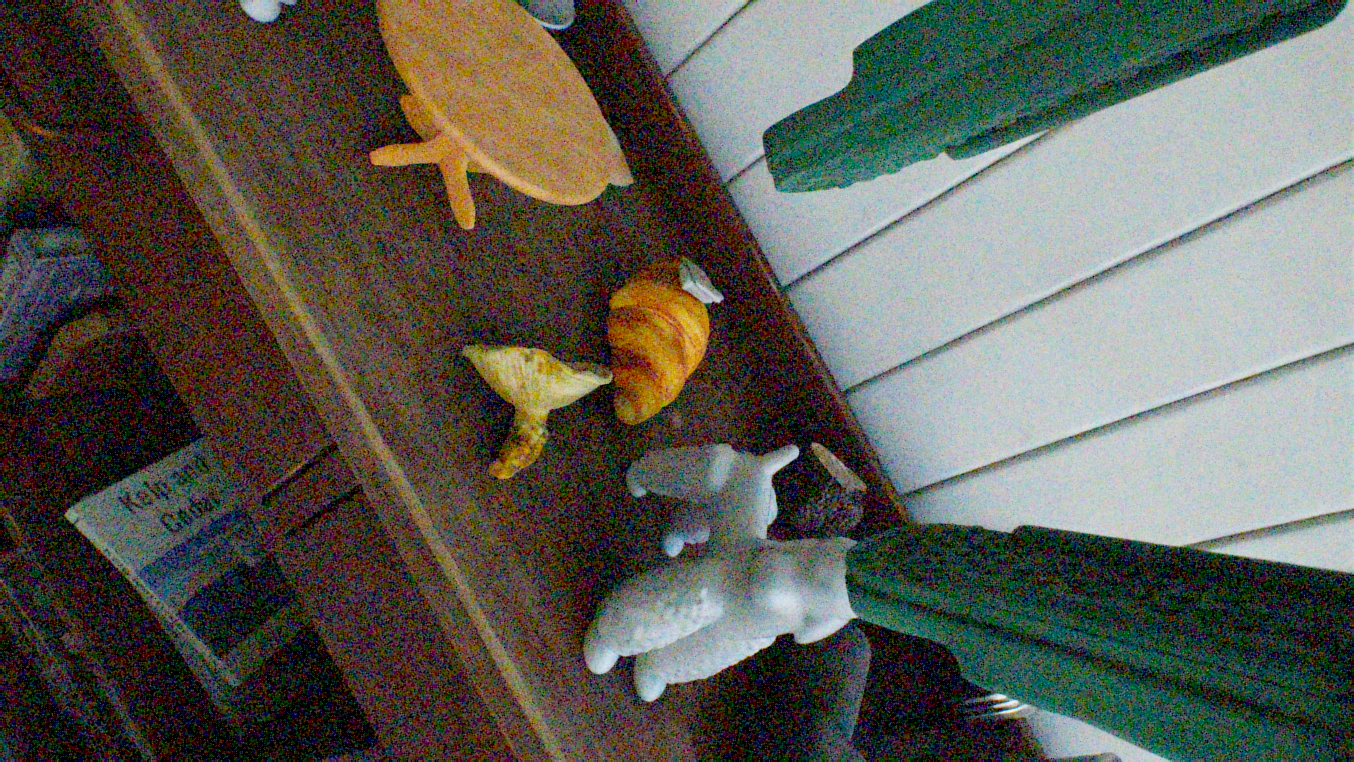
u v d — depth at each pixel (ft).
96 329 1.633
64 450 1.819
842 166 0.368
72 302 1.654
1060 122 0.335
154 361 1.923
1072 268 1.363
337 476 1.029
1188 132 1.225
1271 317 1.242
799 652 1.155
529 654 0.863
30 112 0.952
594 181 1.031
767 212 1.625
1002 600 0.329
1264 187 1.199
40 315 1.640
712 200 1.579
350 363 0.844
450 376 0.951
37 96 1.099
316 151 0.940
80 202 1.154
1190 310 1.293
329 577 1.107
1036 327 1.421
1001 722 1.605
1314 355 1.243
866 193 1.507
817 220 1.574
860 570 0.408
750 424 1.522
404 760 1.176
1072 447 1.454
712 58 1.582
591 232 1.364
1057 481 1.488
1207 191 1.234
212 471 1.902
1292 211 1.190
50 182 1.179
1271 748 0.246
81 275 1.569
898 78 0.312
